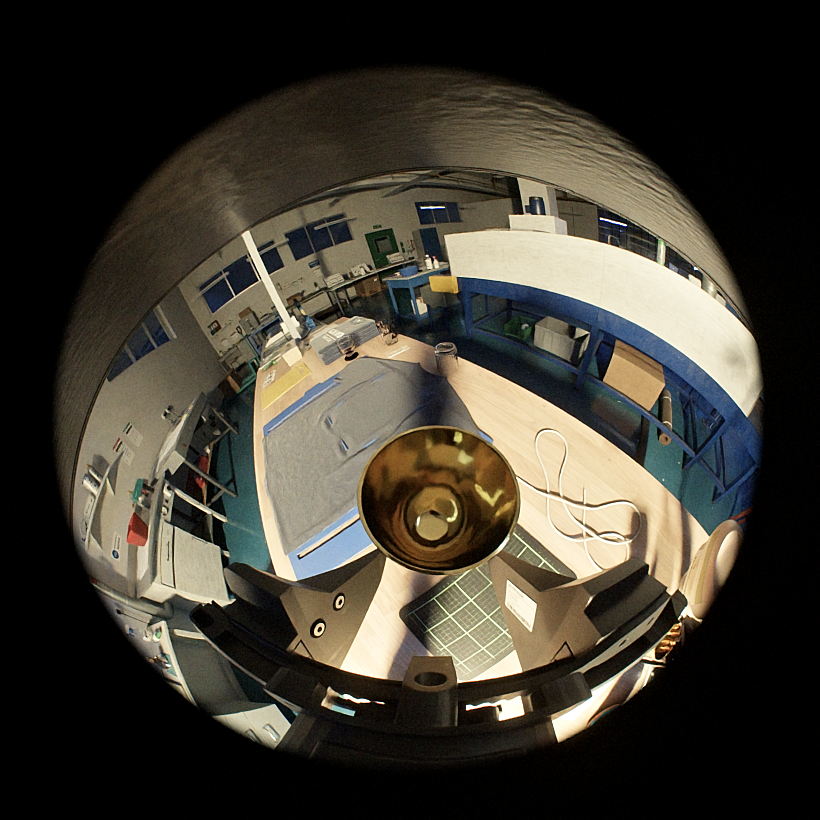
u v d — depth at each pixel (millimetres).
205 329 3737
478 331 2118
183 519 1163
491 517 103
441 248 6566
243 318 4058
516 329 2261
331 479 510
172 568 452
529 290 1254
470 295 2000
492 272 1410
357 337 1019
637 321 631
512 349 2057
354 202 4092
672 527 140
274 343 1942
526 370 1781
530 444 447
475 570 301
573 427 435
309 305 5581
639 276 441
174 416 1765
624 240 2822
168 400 1703
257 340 4660
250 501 1522
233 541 1236
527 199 1895
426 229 5591
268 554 1135
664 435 756
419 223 5708
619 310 717
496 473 103
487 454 106
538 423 477
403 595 299
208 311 3538
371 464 99
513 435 477
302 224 3793
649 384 882
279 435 700
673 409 867
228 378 3129
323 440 618
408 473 134
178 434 1140
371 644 228
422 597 288
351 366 890
